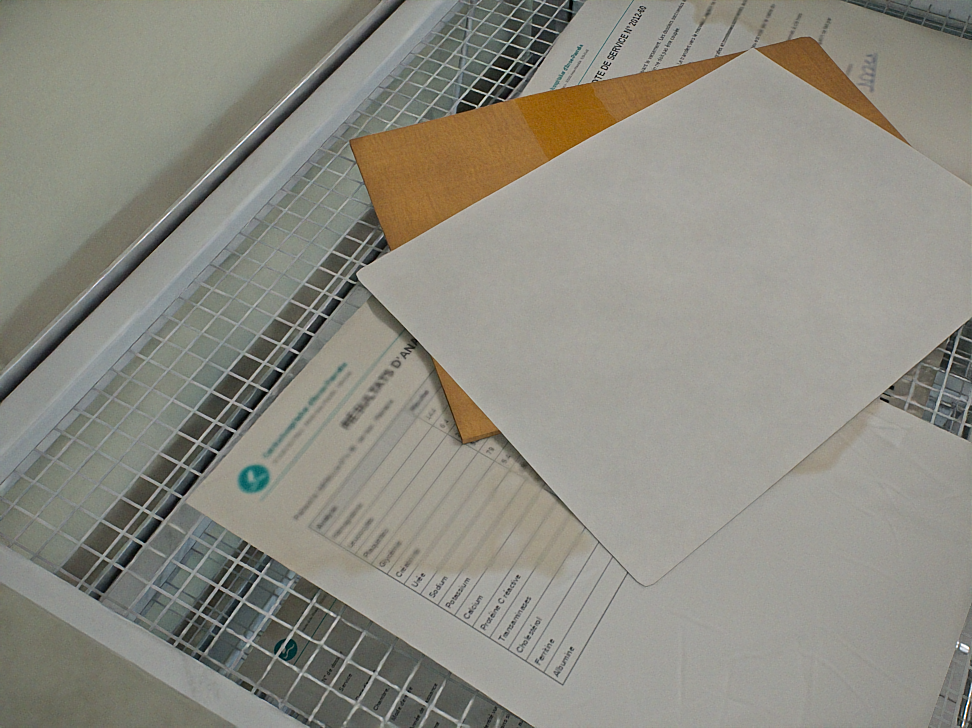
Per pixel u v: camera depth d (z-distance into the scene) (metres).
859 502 0.394
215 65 0.495
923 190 0.498
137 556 0.382
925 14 0.615
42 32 0.389
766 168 0.508
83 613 0.356
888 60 0.571
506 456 0.408
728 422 0.416
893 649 0.358
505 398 0.420
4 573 0.365
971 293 0.455
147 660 0.345
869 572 0.375
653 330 0.443
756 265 0.468
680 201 0.492
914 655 0.357
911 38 0.584
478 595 0.369
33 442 0.410
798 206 0.491
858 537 0.385
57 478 0.514
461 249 0.471
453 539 0.384
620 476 0.402
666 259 0.469
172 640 0.716
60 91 0.409
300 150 0.510
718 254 0.472
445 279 0.459
